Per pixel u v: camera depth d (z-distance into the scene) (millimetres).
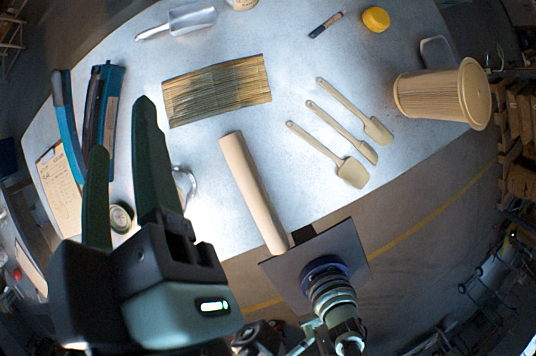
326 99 505
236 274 1604
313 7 441
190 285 63
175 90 463
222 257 587
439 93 349
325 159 541
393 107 521
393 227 1626
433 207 1629
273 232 519
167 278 55
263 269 695
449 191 1611
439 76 336
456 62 493
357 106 514
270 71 479
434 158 1509
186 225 87
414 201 1587
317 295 581
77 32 996
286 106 502
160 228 67
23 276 530
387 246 1669
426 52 481
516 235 1429
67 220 516
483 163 1593
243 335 120
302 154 533
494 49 1259
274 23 448
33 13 711
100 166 130
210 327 55
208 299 64
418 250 1736
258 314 1740
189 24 427
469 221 1759
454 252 1846
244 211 557
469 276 2083
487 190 1696
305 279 666
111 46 415
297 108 505
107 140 451
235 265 1581
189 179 496
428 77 373
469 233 1812
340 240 692
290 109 505
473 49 1269
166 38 433
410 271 1799
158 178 91
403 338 2230
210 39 446
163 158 106
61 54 1019
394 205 1573
